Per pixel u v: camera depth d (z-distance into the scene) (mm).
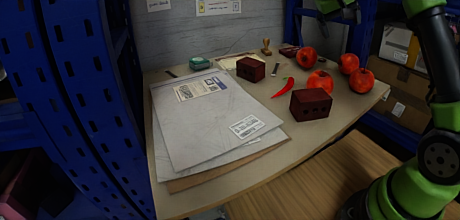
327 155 434
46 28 161
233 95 427
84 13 181
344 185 334
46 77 173
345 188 326
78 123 217
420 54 455
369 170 354
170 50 714
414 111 474
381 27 969
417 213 119
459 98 112
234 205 327
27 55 154
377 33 1002
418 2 155
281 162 257
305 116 339
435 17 142
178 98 416
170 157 256
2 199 163
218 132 311
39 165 326
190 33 732
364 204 199
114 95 226
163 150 274
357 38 522
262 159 266
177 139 293
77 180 224
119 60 569
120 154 253
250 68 504
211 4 733
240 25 825
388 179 192
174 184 218
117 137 243
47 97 178
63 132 199
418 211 118
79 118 208
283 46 811
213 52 805
